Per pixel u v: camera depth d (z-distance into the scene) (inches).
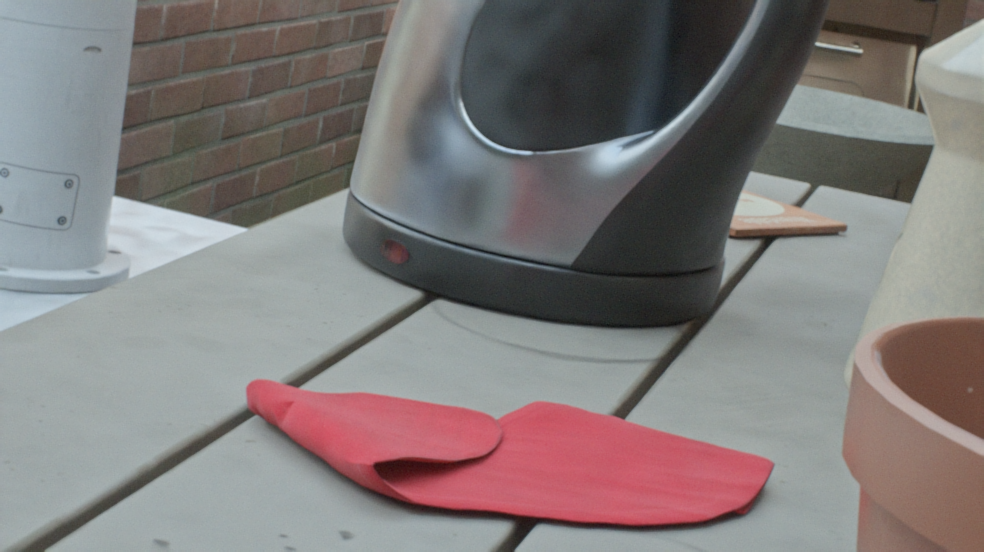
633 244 27.73
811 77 181.07
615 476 21.36
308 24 163.83
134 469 19.63
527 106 27.39
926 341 12.92
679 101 27.92
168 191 143.69
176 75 140.65
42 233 45.14
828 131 92.95
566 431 22.20
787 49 26.39
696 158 27.14
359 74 179.71
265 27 155.13
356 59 177.82
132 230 52.15
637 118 27.64
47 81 44.26
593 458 21.71
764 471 21.87
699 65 28.02
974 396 13.36
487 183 27.71
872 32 182.85
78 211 45.48
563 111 27.36
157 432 20.81
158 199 142.46
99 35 44.55
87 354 23.05
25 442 19.87
